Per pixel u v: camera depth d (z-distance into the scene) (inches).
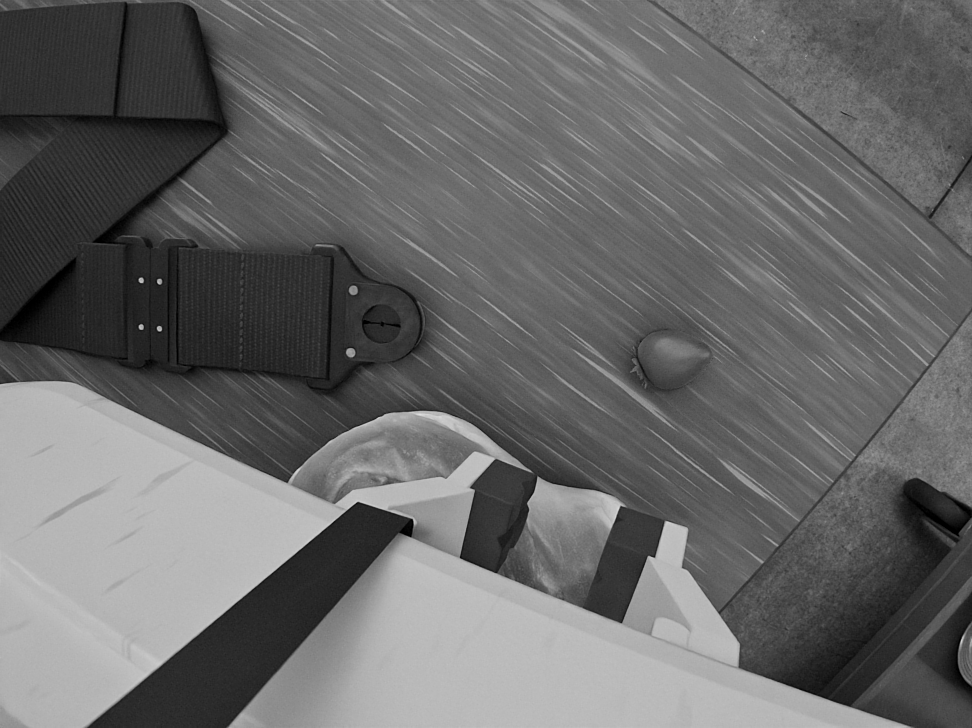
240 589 2.94
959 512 26.44
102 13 9.65
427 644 2.88
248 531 3.33
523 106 9.87
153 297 10.41
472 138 10.02
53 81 9.92
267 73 10.21
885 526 31.39
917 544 31.33
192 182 10.59
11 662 2.33
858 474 31.20
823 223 9.61
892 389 9.83
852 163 9.44
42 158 10.29
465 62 9.86
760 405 10.10
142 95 9.92
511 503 4.80
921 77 28.26
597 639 3.11
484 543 4.98
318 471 9.33
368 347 10.17
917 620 23.81
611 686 2.84
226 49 10.22
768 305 9.88
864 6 28.11
